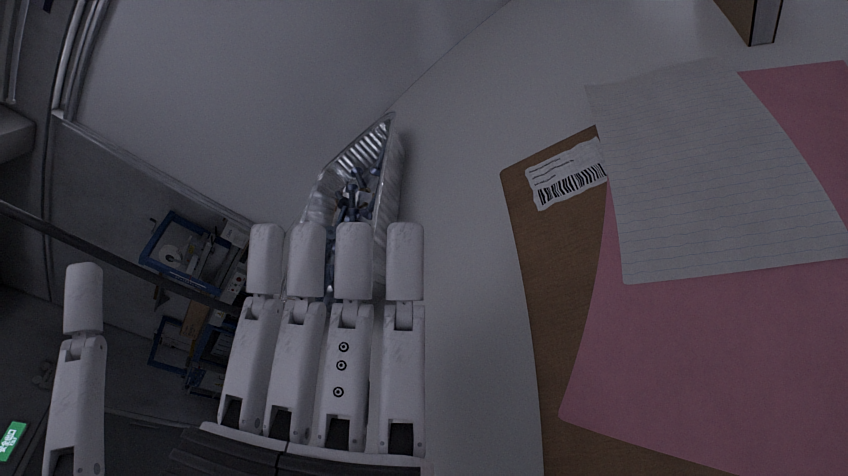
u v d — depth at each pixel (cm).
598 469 10.5
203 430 5.3
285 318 9.0
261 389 7.9
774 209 8.8
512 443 14.8
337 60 48.1
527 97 28.8
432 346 22.9
